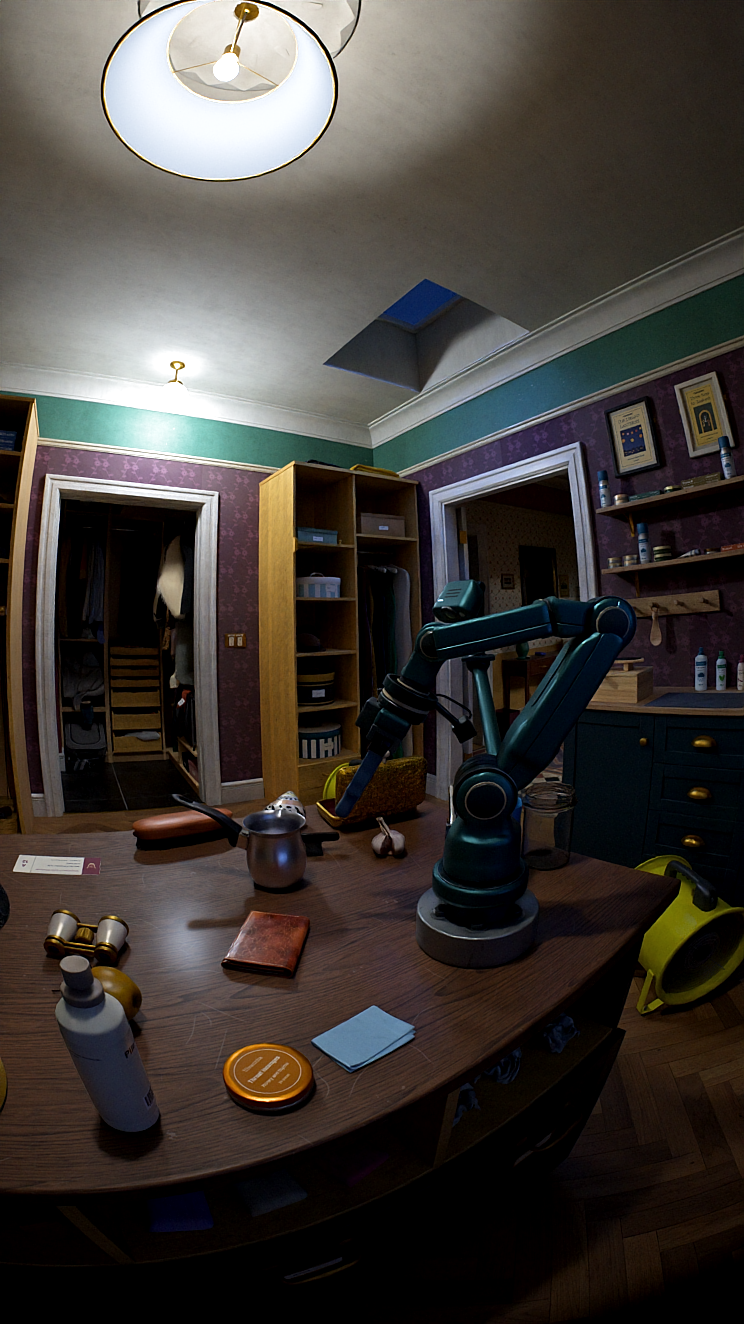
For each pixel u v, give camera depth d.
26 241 1.583
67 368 2.721
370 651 3.132
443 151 1.346
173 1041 0.253
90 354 2.598
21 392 2.658
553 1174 0.279
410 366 3.342
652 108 0.978
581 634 0.458
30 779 2.314
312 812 0.881
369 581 3.367
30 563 2.576
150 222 1.635
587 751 1.713
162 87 0.751
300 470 3.127
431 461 3.401
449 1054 0.245
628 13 0.659
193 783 3.086
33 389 2.694
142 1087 0.160
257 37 0.875
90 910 0.452
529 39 0.847
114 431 2.982
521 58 0.922
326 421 3.762
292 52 0.943
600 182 1.376
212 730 2.977
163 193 1.490
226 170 0.896
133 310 2.229
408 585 3.386
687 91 0.858
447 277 2.080
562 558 5.314
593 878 0.515
